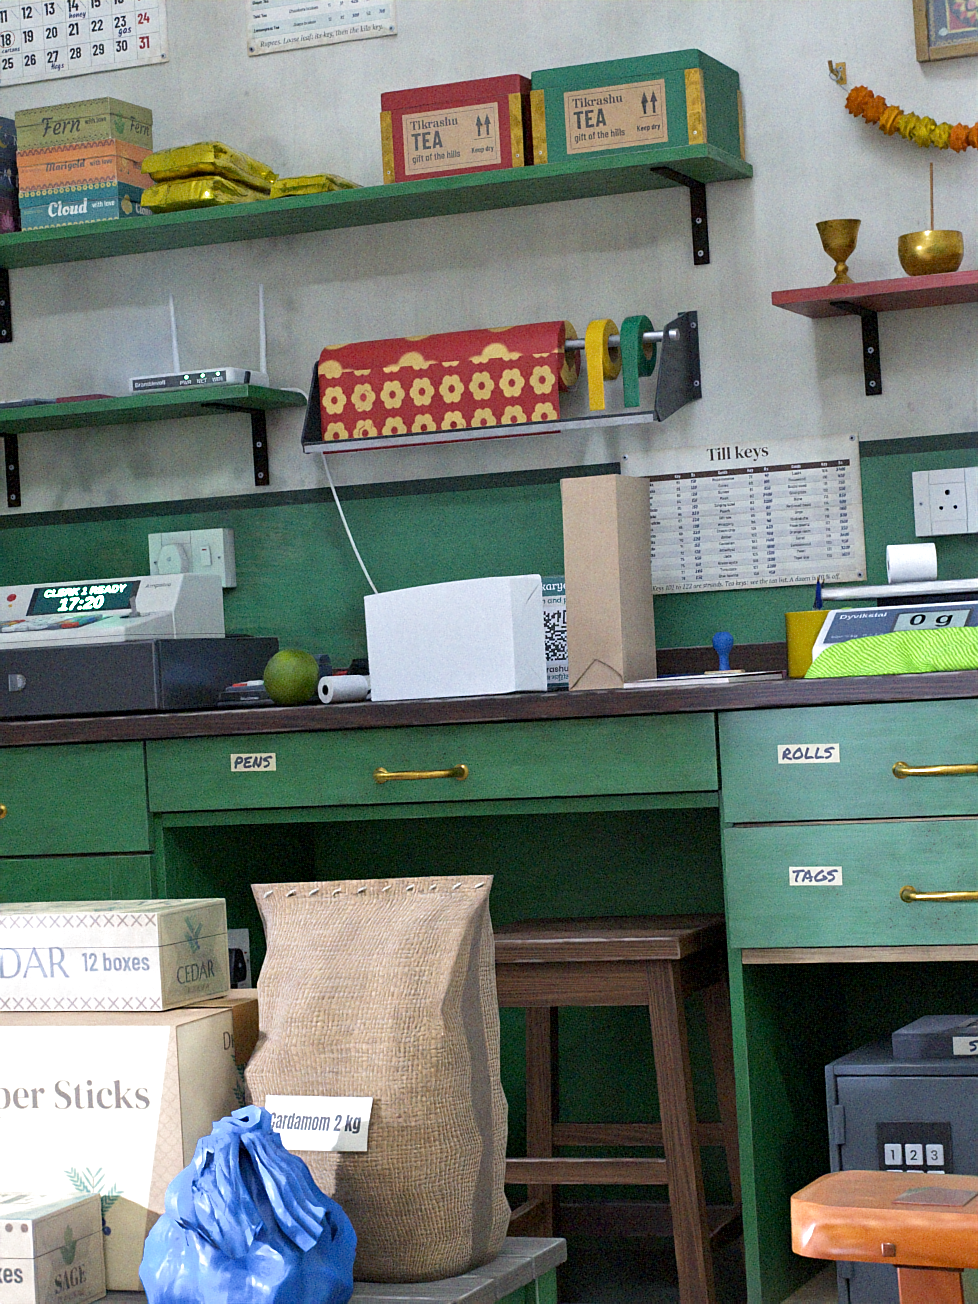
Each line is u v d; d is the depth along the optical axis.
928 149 3.831
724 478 3.939
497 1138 2.370
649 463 3.979
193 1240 2.195
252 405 4.130
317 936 2.387
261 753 3.683
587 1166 3.508
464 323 4.088
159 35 4.262
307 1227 2.178
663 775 3.478
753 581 3.925
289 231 4.155
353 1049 2.319
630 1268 4.010
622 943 3.485
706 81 3.771
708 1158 3.952
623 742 3.497
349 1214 2.305
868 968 3.863
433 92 3.884
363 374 4.001
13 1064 2.380
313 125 4.174
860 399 3.870
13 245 4.140
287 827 4.099
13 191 4.215
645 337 3.884
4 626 3.914
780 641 3.902
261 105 4.205
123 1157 2.344
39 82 4.347
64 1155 2.363
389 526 4.136
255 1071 2.347
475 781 3.572
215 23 4.232
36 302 4.353
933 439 3.833
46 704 3.809
